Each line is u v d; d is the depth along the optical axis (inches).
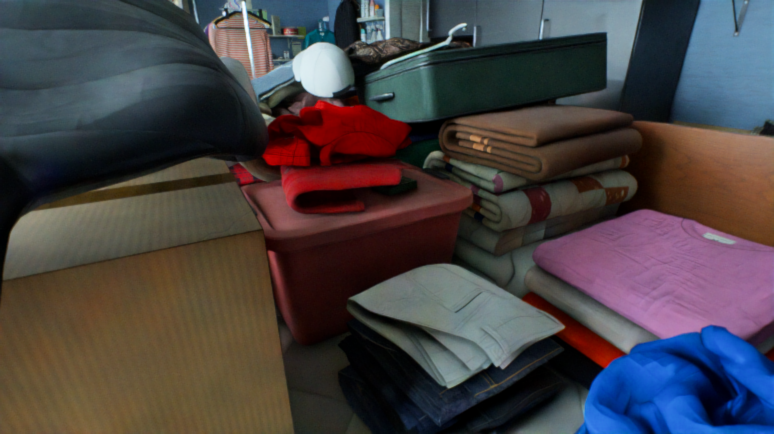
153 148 11.02
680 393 14.82
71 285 12.04
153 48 14.23
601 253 28.99
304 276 31.02
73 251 12.85
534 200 37.13
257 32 134.04
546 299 31.28
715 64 72.69
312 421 27.72
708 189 43.35
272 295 15.39
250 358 15.91
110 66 13.23
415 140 55.23
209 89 12.87
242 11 120.64
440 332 23.92
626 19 67.39
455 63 38.86
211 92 12.82
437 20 109.97
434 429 22.40
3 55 12.55
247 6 194.62
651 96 75.24
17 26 13.44
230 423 16.56
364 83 53.10
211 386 15.51
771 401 14.44
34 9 14.12
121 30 14.90
